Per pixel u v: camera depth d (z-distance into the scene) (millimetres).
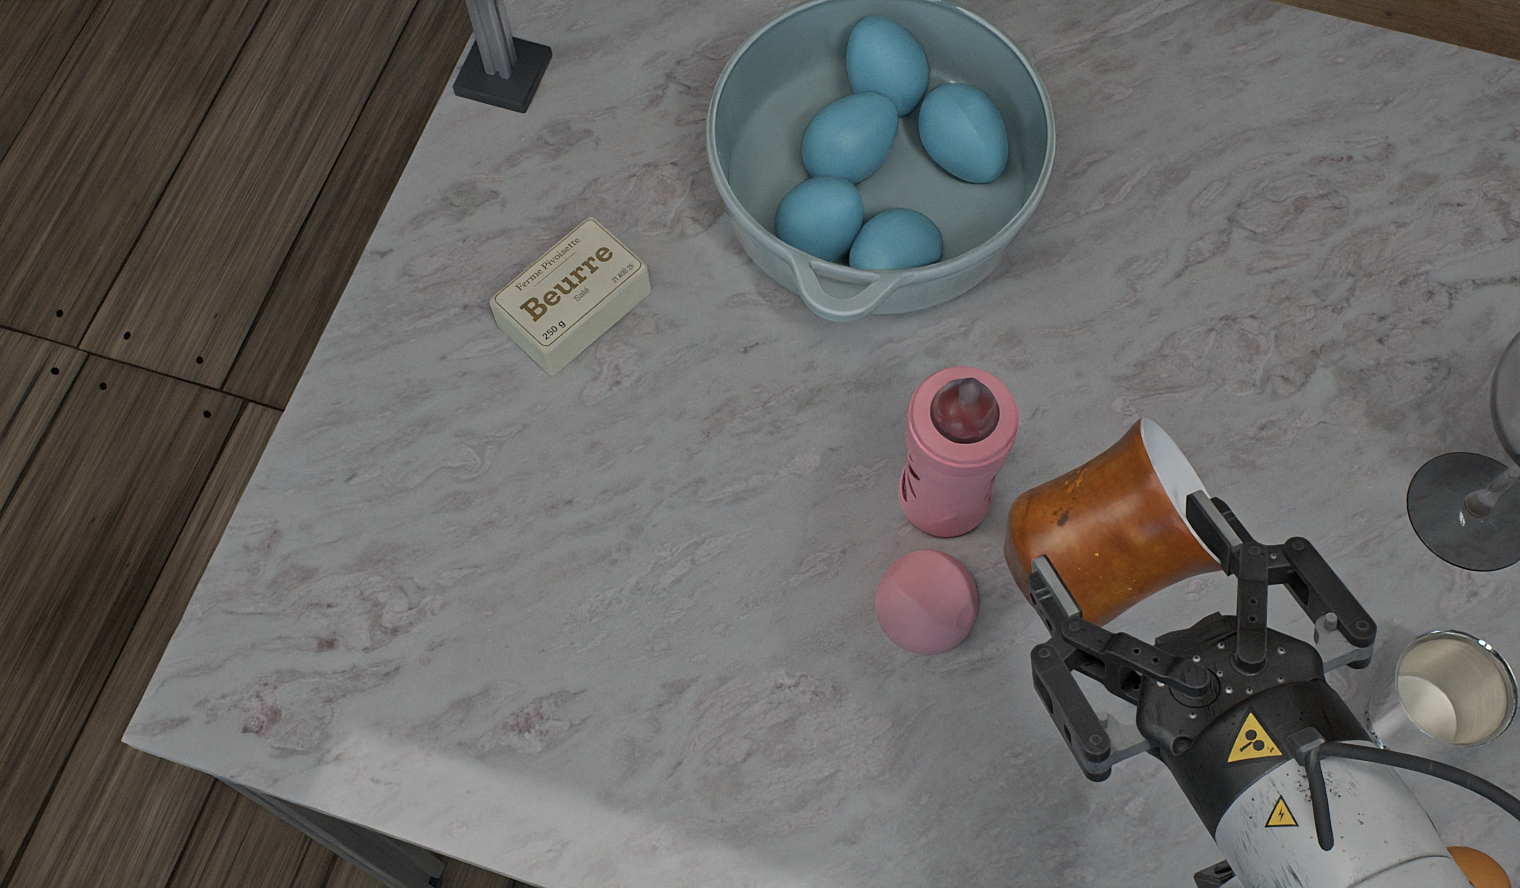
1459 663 966
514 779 1002
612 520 1072
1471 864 921
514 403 1109
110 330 1978
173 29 2167
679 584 1053
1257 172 1176
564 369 1119
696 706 1019
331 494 1084
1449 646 955
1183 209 1164
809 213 1073
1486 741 916
